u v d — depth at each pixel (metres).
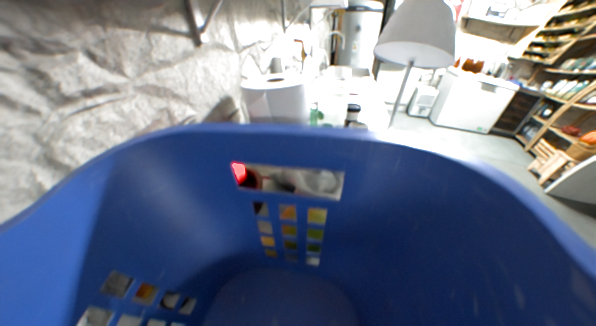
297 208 0.173
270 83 0.383
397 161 0.117
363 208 0.154
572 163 1.456
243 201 0.183
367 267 0.193
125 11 0.168
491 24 1.712
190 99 0.323
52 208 0.089
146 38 0.209
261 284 0.267
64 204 0.096
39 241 0.082
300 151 0.129
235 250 0.246
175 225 0.180
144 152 0.135
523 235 0.070
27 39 0.111
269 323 0.230
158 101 0.260
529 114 1.970
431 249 0.124
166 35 0.238
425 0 0.240
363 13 1.766
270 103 0.372
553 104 1.849
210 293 0.244
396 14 0.283
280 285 0.265
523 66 1.898
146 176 0.144
